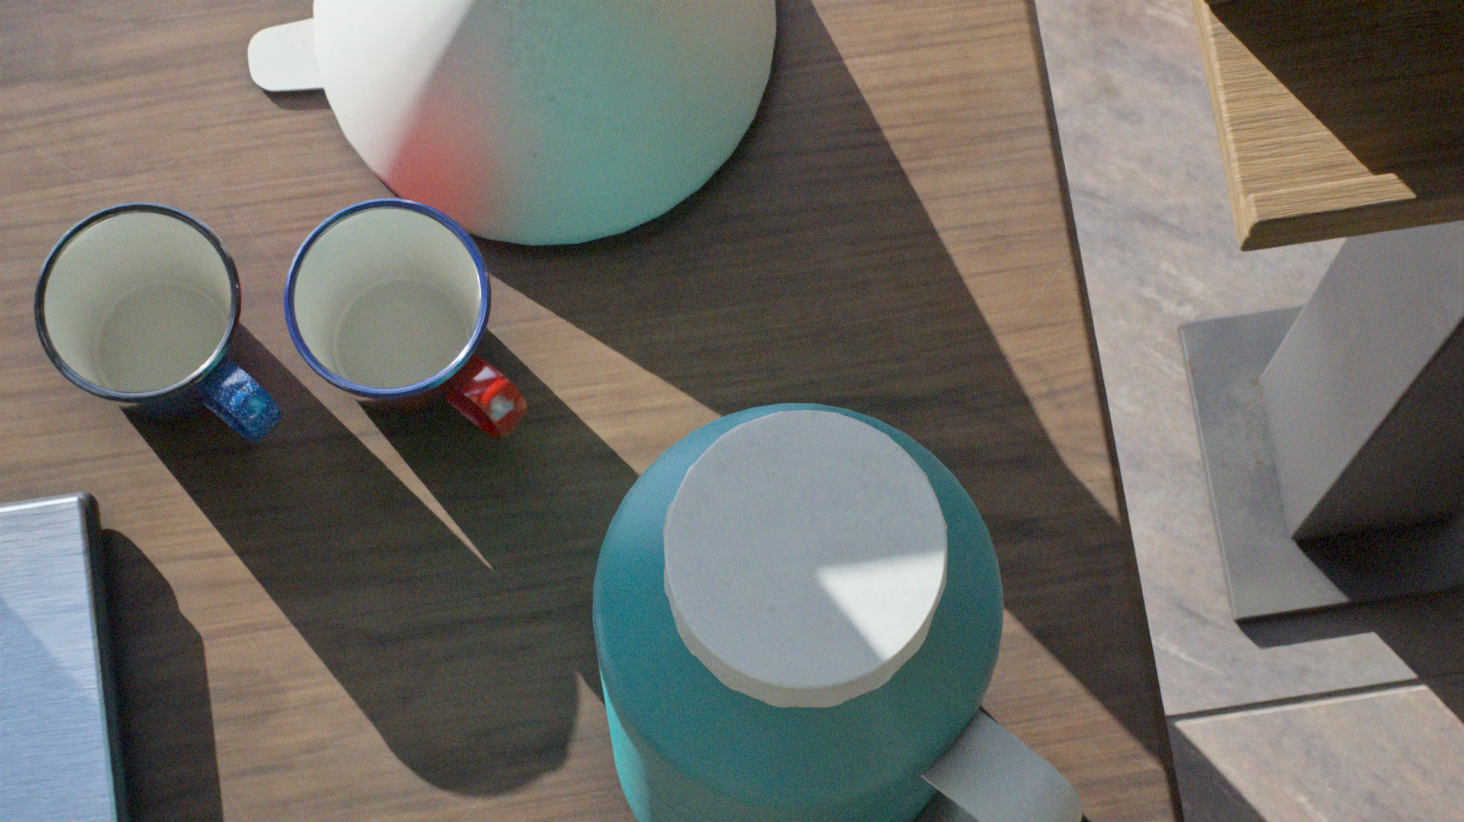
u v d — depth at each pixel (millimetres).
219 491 1084
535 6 1040
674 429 1090
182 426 1089
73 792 1040
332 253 1064
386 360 1092
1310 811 1967
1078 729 1068
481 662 1071
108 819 1038
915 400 1093
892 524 802
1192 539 2004
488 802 1061
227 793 1061
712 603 797
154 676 1069
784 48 1121
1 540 1059
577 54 1054
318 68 1114
